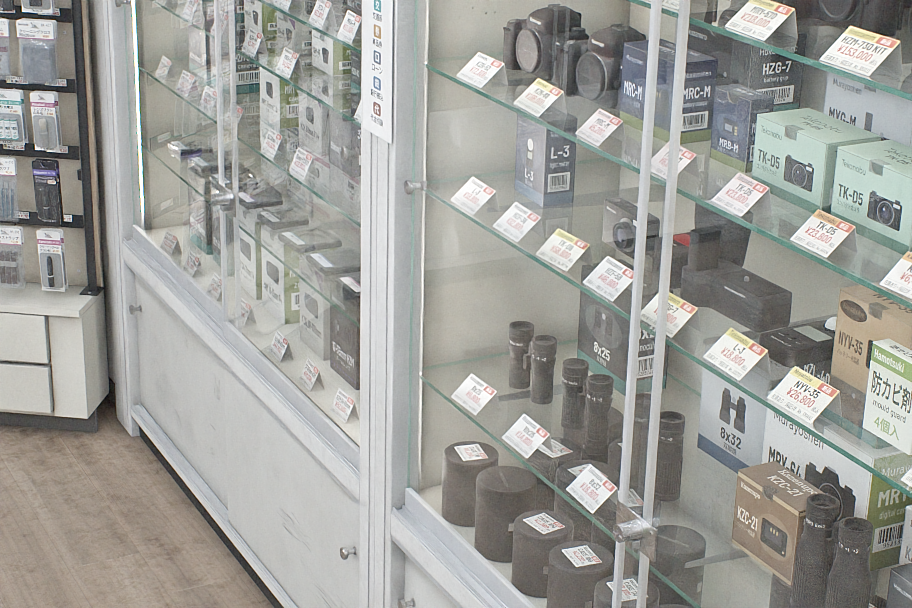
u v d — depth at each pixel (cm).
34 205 404.4
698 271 217.5
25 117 386.2
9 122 383.9
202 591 348.2
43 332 399.2
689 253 217.9
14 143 387.2
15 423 416.6
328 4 289.1
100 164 408.5
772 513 216.5
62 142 397.8
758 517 219.2
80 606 341.8
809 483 218.5
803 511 211.9
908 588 196.8
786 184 197.1
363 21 258.0
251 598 346.1
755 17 187.3
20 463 398.6
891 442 182.4
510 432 252.2
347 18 282.8
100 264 408.4
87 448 406.6
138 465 399.1
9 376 404.6
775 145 197.9
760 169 201.1
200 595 346.7
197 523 374.2
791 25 185.5
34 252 408.8
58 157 395.2
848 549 200.4
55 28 377.6
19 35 376.8
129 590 347.8
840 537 200.9
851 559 200.5
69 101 393.9
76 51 386.0
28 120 397.0
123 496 384.9
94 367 409.6
